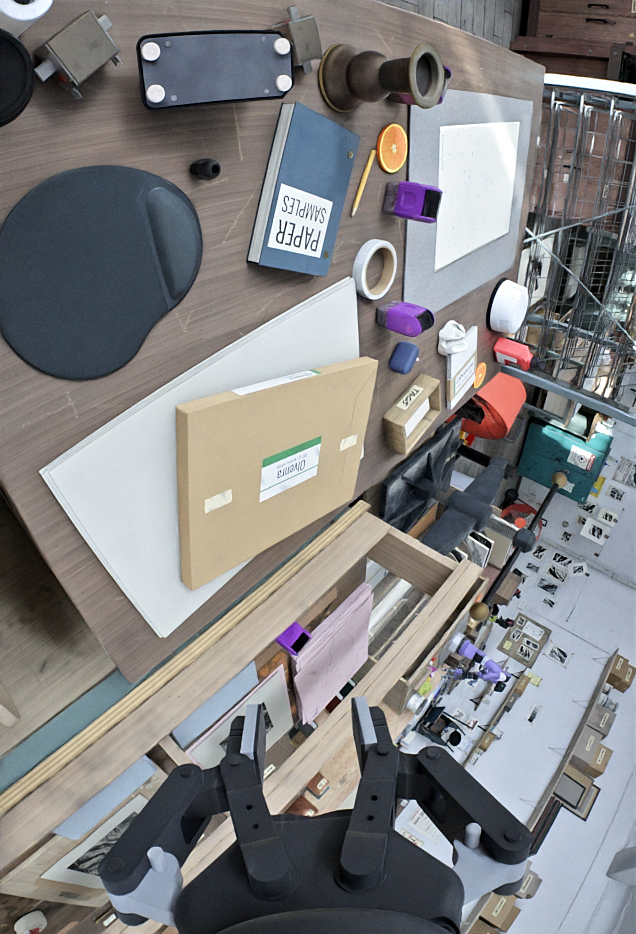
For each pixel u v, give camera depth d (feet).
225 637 2.808
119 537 1.855
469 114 2.516
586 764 14.810
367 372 2.657
